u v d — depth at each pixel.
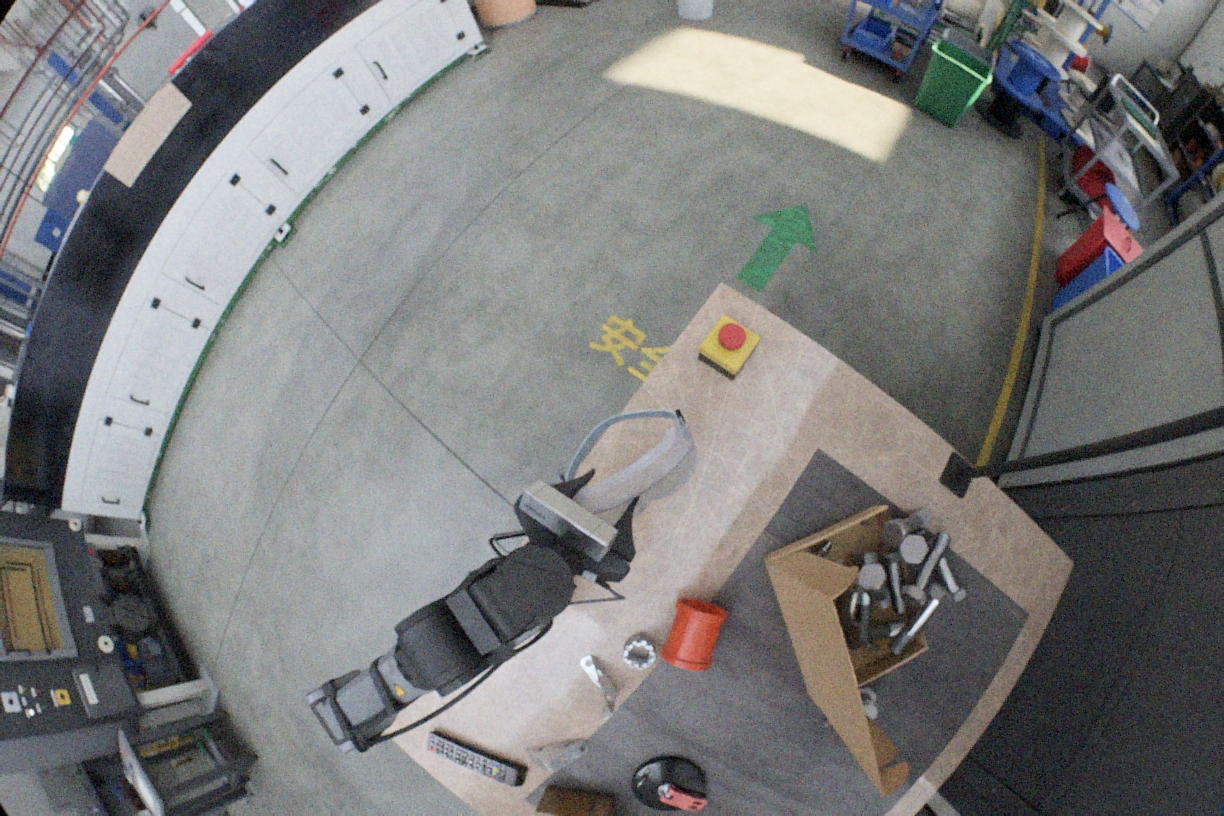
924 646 0.483
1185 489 0.340
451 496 1.378
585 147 1.691
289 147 1.493
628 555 0.401
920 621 0.473
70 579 0.663
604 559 0.386
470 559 1.322
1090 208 1.284
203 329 1.598
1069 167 1.367
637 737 0.532
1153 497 0.432
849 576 0.322
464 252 1.608
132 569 1.347
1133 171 0.981
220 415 1.594
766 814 0.472
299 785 1.095
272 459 1.490
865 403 0.622
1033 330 1.314
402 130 1.910
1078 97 1.369
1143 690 0.236
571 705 0.554
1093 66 1.966
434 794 1.102
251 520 1.434
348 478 1.430
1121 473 0.581
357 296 1.627
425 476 1.402
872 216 1.491
